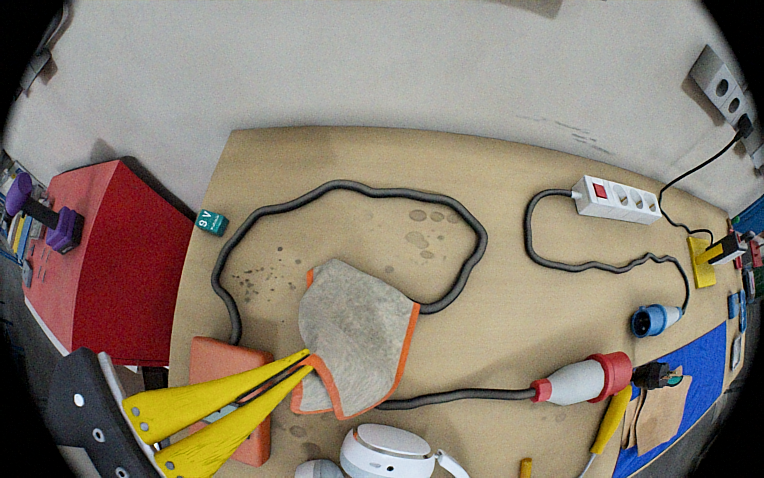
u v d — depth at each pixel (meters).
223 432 0.082
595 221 0.335
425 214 0.337
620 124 0.291
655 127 0.263
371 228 0.329
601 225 0.333
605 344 0.263
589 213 0.330
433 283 0.304
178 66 0.258
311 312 0.222
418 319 0.288
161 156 0.458
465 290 0.300
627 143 0.321
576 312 0.284
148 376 0.956
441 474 0.214
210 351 0.231
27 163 0.327
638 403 0.213
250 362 0.230
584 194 0.321
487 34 0.230
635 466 0.162
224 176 0.362
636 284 0.293
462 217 0.329
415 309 0.274
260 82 0.311
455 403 0.250
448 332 0.282
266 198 0.346
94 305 0.325
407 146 0.379
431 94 0.327
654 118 0.248
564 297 0.293
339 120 0.386
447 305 0.285
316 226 0.330
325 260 0.314
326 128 0.393
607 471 0.176
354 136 0.386
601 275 0.302
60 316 0.246
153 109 0.325
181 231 0.672
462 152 0.376
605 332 0.270
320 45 0.263
